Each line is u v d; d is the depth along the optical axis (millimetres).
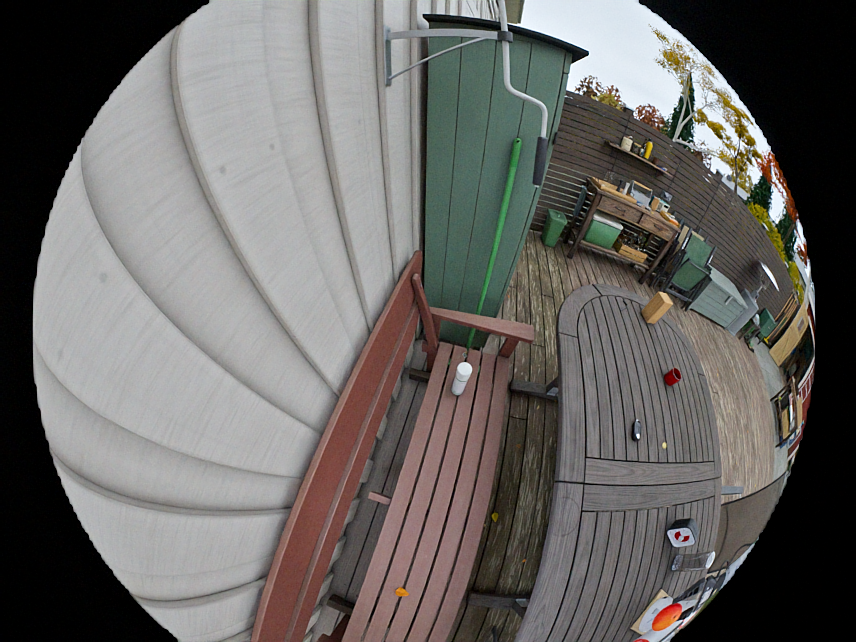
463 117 562
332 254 458
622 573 285
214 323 229
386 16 217
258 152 193
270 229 261
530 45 310
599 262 2375
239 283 256
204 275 200
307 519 388
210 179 152
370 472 1132
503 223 776
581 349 730
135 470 106
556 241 2404
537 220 2557
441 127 606
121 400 97
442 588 521
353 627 398
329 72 217
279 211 265
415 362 1551
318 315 431
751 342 1649
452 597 497
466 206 821
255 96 144
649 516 370
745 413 1008
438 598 496
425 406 941
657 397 601
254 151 187
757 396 1058
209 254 199
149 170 89
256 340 309
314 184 336
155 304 144
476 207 812
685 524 263
